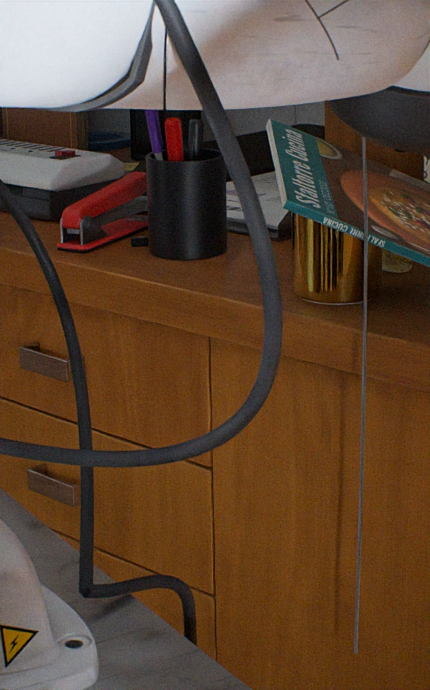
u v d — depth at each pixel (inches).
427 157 59.36
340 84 22.11
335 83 22.05
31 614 26.49
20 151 68.38
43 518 64.82
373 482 51.01
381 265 52.29
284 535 54.63
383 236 47.05
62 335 60.90
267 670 57.02
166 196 57.72
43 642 26.83
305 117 77.47
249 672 57.78
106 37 21.00
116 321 58.36
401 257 56.34
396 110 25.58
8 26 20.79
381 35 21.37
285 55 21.35
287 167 49.16
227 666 58.61
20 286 60.81
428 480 49.28
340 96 22.66
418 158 63.58
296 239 51.89
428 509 49.56
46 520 64.70
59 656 27.04
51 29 20.88
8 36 20.90
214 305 53.26
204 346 55.25
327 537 53.13
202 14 20.81
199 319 53.96
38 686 25.98
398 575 51.17
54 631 27.96
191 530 58.17
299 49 21.30
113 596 29.87
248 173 21.77
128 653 27.83
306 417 52.50
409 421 49.28
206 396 55.80
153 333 57.03
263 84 21.84
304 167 49.96
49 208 65.00
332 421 51.68
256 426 54.33
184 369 56.29
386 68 21.94
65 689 26.25
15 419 64.53
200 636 59.32
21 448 25.37
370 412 50.38
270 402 53.56
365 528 51.75
